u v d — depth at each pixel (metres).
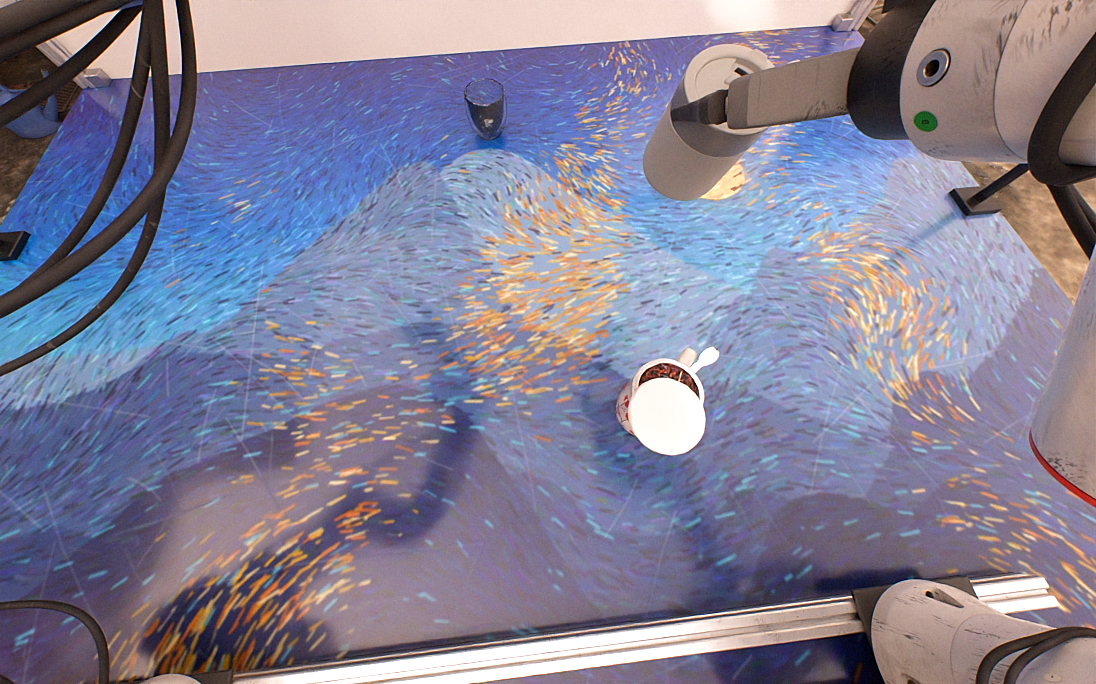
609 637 0.430
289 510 0.515
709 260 0.675
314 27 0.853
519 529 0.502
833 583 0.474
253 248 0.696
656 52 0.927
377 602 0.471
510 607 0.467
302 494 0.523
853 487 0.519
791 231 0.699
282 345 0.615
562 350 0.607
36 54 2.238
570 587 0.475
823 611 0.438
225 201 0.743
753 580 0.476
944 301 0.636
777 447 0.542
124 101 0.871
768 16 0.931
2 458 0.547
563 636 0.436
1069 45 0.108
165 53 0.177
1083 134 0.114
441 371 0.594
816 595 0.469
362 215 0.725
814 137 0.800
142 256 0.245
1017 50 0.119
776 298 0.642
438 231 0.708
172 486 0.529
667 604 0.467
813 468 0.530
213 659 0.449
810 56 0.914
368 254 0.688
